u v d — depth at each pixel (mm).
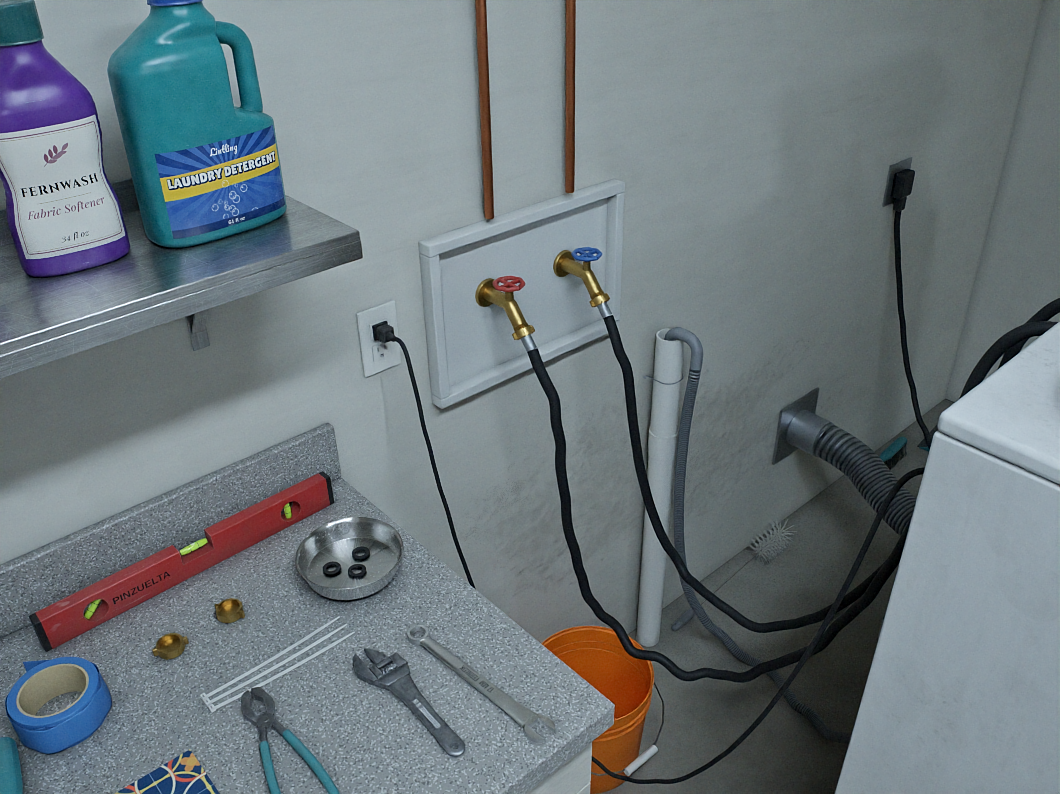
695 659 2316
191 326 1212
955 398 3324
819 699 2198
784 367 2397
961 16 2314
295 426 1400
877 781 1052
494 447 1736
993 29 2466
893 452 2961
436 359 1509
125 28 1015
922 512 870
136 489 1256
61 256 924
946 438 822
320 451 1425
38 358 839
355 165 1290
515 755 1023
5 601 1163
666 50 1625
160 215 966
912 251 2659
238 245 996
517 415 1744
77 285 915
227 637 1181
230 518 1308
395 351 1470
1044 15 2629
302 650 1159
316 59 1187
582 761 1162
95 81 1016
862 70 2091
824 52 1959
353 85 1238
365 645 1167
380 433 1525
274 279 977
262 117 1002
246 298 1257
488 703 1086
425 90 1319
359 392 1460
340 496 1433
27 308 871
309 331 1349
